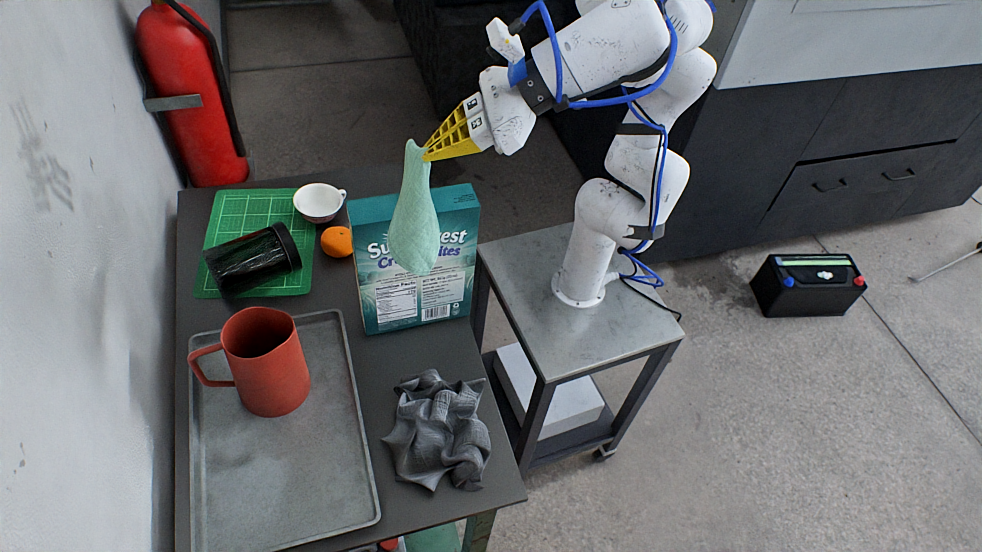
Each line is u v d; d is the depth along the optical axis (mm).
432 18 2552
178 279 1171
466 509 952
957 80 2041
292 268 1158
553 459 1705
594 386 1732
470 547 1232
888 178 2339
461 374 1102
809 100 1894
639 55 621
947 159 2431
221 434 984
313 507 927
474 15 2489
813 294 2272
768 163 2088
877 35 1715
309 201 1306
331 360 1090
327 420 1018
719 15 1631
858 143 2156
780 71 1713
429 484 945
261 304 1154
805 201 2346
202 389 1030
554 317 1357
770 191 2226
